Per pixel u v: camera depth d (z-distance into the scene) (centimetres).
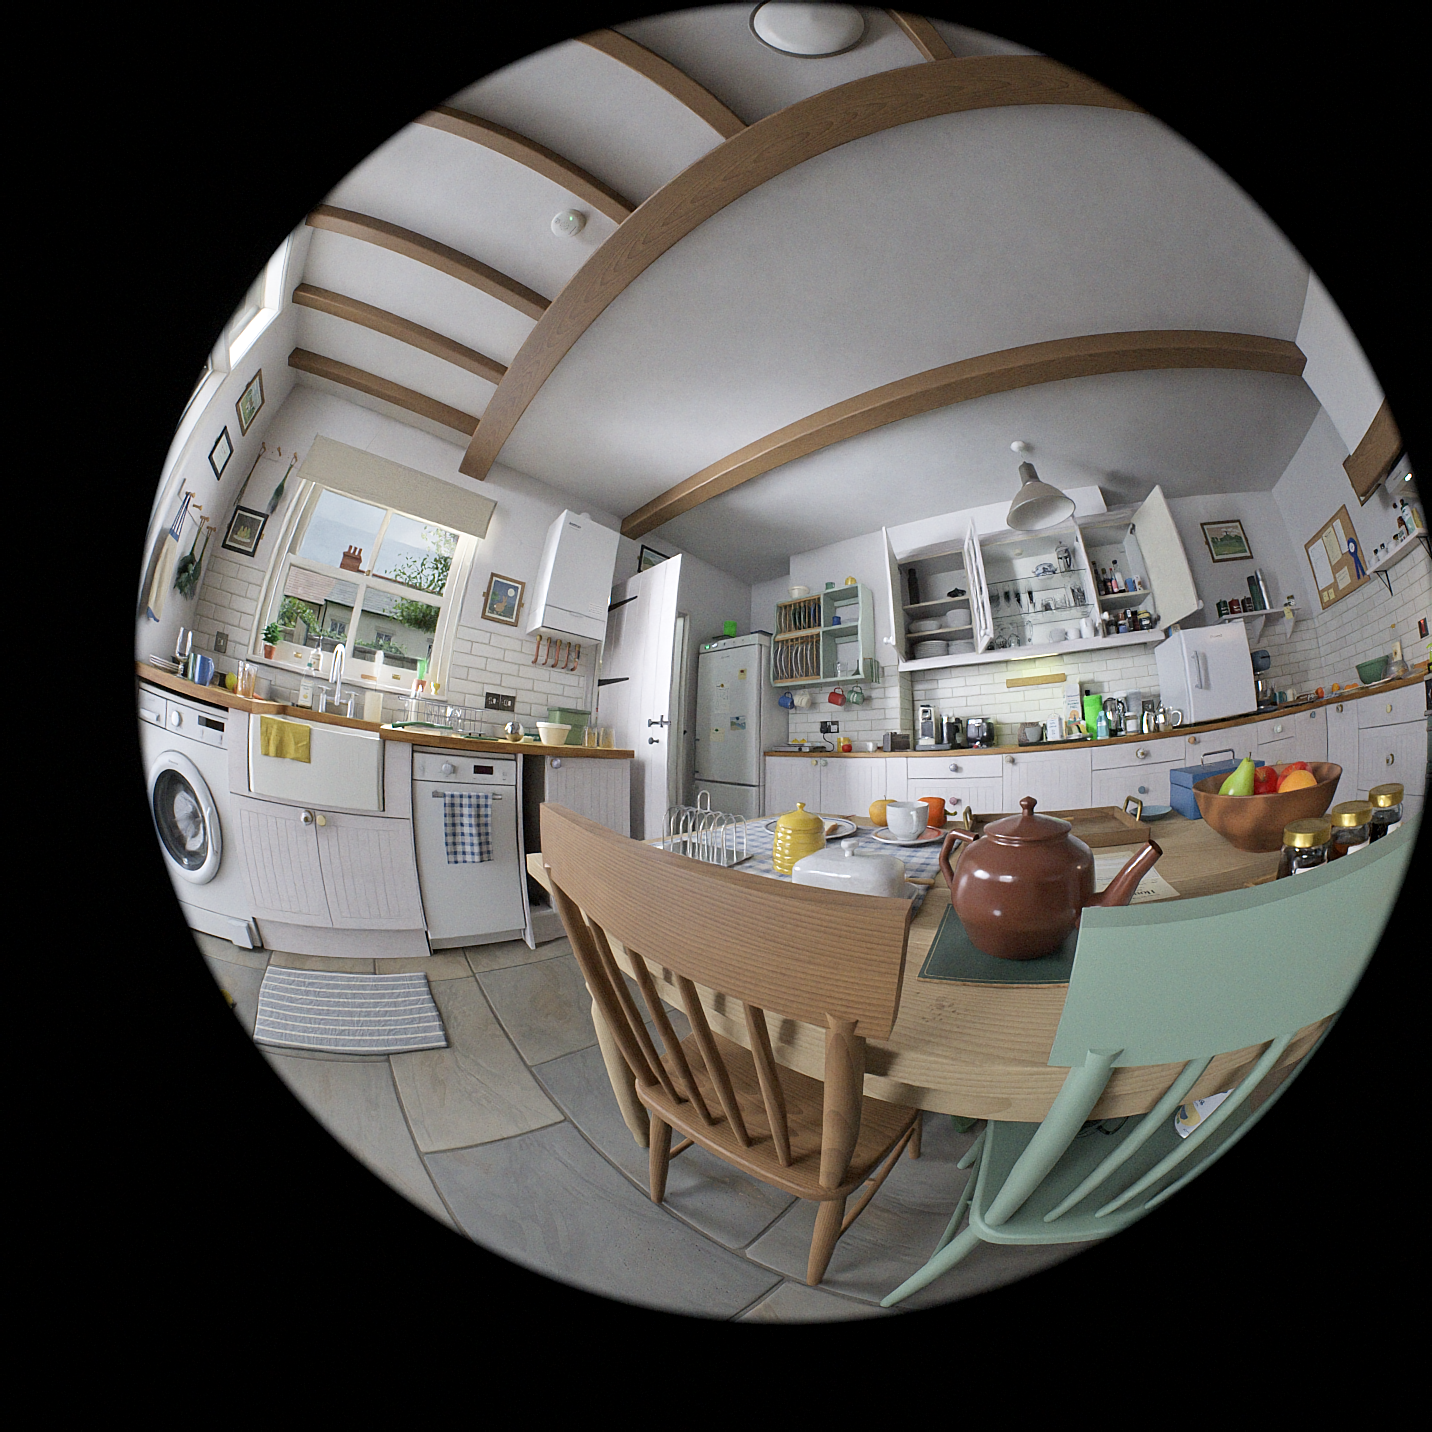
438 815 94.4
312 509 77.9
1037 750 161.0
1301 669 91.0
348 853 59.3
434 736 97.2
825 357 128.3
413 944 70.8
